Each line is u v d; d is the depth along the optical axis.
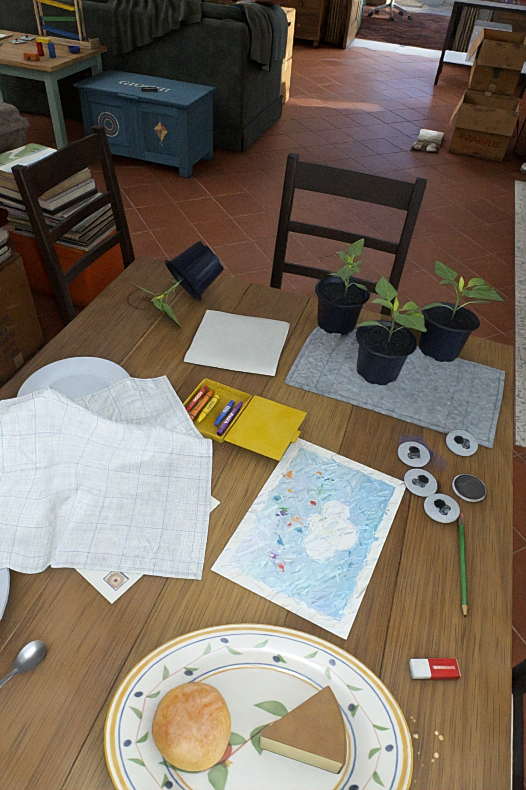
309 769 0.610
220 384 1.047
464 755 0.636
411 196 1.517
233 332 1.185
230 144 3.931
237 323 1.209
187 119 3.361
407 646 0.724
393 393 1.076
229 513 0.856
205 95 3.460
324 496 0.890
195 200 3.375
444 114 5.004
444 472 0.944
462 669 0.707
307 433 0.990
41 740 0.620
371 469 0.936
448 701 0.678
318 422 1.011
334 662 0.681
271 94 4.260
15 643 0.695
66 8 3.514
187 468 0.912
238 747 0.621
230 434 0.952
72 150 1.551
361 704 0.652
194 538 0.818
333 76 5.720
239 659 0.686
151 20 3.556
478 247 3.166
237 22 3.457
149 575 0.773
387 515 0.870
